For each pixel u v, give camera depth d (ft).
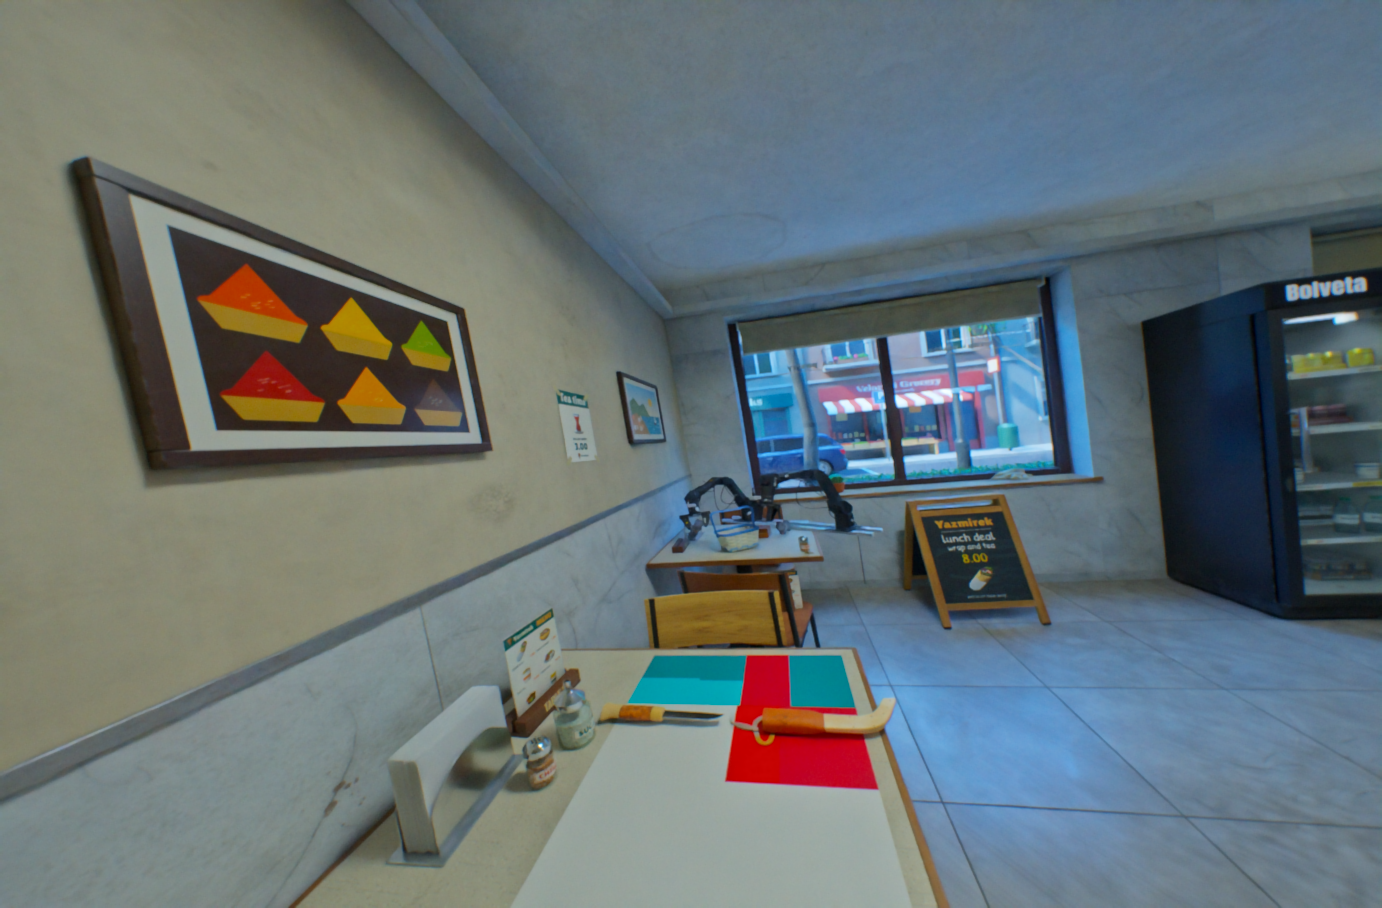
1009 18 3.703
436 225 2.961
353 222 2.338
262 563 1.708
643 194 5.750
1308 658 5.371
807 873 1.522
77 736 1.225
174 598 1.455
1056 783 3.929
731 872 1.552
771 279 8.947
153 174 1.569
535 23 3.355
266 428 1.746
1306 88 4.939
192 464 1.493
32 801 1.141
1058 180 6.411
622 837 1.734
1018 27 3.798
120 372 1.414
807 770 1.986
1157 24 3.904
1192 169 6.468
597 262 5.924
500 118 3.477
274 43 2.071
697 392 9.449
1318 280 5.719
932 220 7.301
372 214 2.466
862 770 1.956
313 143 2.185
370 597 2.111
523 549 3.305
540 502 3.674
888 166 5.655
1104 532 8.276
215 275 1.660
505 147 3.798
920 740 4.622
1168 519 7.882
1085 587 8.109
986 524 7.427
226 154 1.804
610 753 2.224
